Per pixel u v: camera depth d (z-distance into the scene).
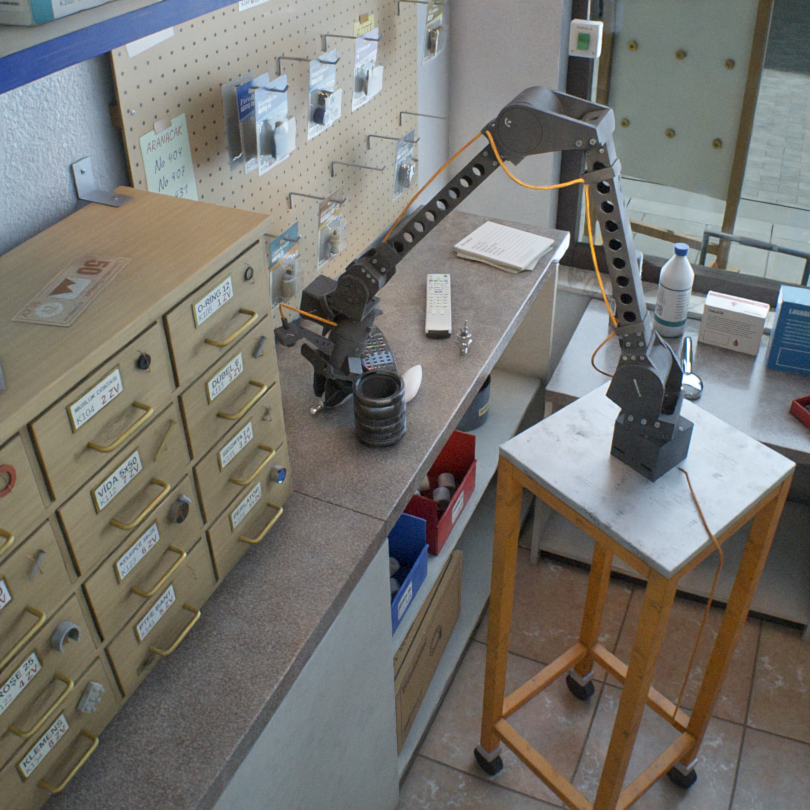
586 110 1.110
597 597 1.727
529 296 1.742
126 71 1.081
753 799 1.685
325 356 1.396
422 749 1.816
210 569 1.082
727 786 1.715
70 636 0.832
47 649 0.805
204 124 1.259
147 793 0.856
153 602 0.967
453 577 1.874
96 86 1.067
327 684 1.130
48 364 0.768
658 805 1.687
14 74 0.620
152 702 0.954
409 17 1.839
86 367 0.780
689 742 1.607
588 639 1.801
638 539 1.140
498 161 1.141
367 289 1.316
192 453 0.989
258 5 1.319
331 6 1.526
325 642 1.093
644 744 1.814
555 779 1.551
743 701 1.896
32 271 0.917
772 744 1.795
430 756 1.801
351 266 1.352
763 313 2.030
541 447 1.304
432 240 1.947
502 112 1.075
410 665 1.654
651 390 1.177
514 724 1.867
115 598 0.897
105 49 0.703
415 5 1.854
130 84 1.094
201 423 0.993
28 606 0.768
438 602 1.788
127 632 0.928
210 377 0.992
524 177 2.236
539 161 2.197
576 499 1.208
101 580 0.869
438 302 1.675
